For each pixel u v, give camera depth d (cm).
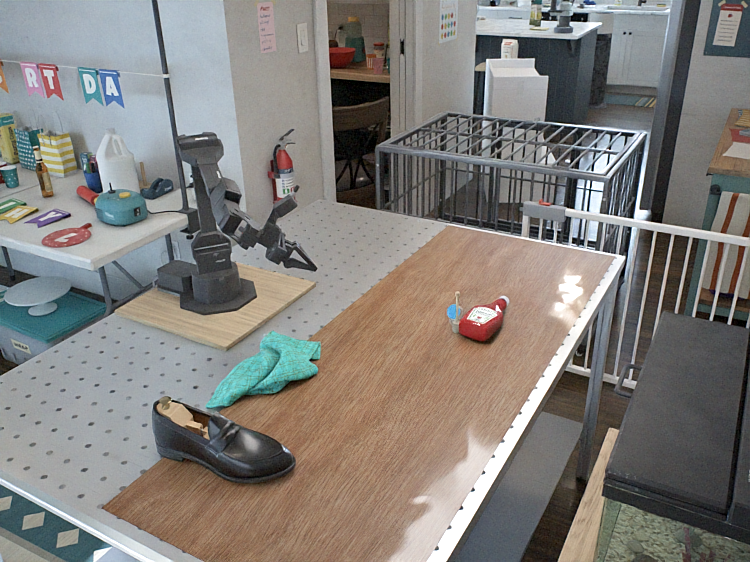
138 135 323.0
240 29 282.1
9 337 315.3
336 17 527.4
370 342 170.4
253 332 176.0
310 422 143.2
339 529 117.4
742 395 113.1
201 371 160.9
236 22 279.2
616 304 364.3
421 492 124.7
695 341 127.4
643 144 338.8
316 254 217.6
